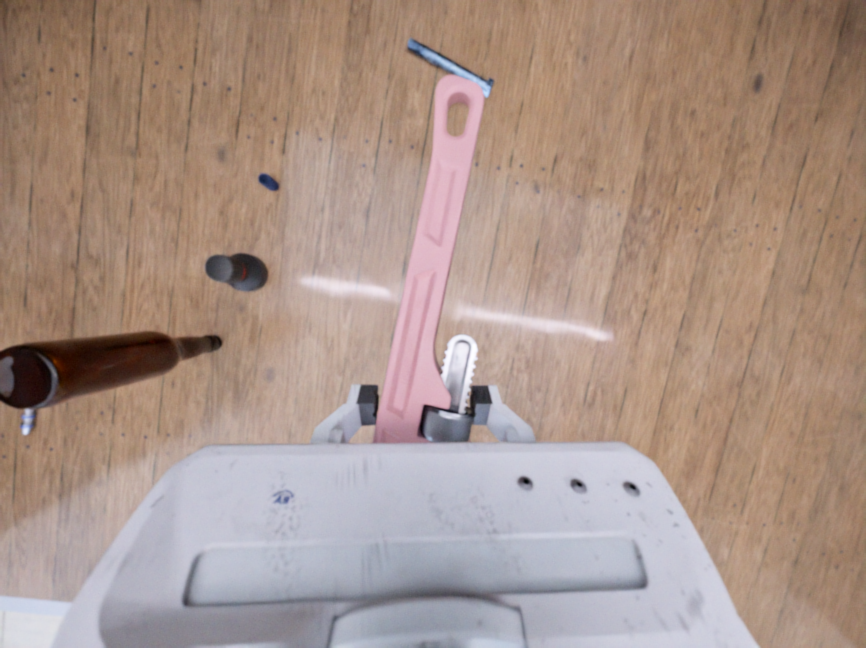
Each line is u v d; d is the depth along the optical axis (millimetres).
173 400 494
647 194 502
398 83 464
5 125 441
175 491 107
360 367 505
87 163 452
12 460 490
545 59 473
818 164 513
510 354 517
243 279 447
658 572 96
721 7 479
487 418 171
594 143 489
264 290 484
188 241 471
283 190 471
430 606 76
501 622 79
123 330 479
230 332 488
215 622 80
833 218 524
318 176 472
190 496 107
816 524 584
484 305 506
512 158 485
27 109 441
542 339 518
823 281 535
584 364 526
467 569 96
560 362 524
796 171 512
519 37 467
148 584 85
